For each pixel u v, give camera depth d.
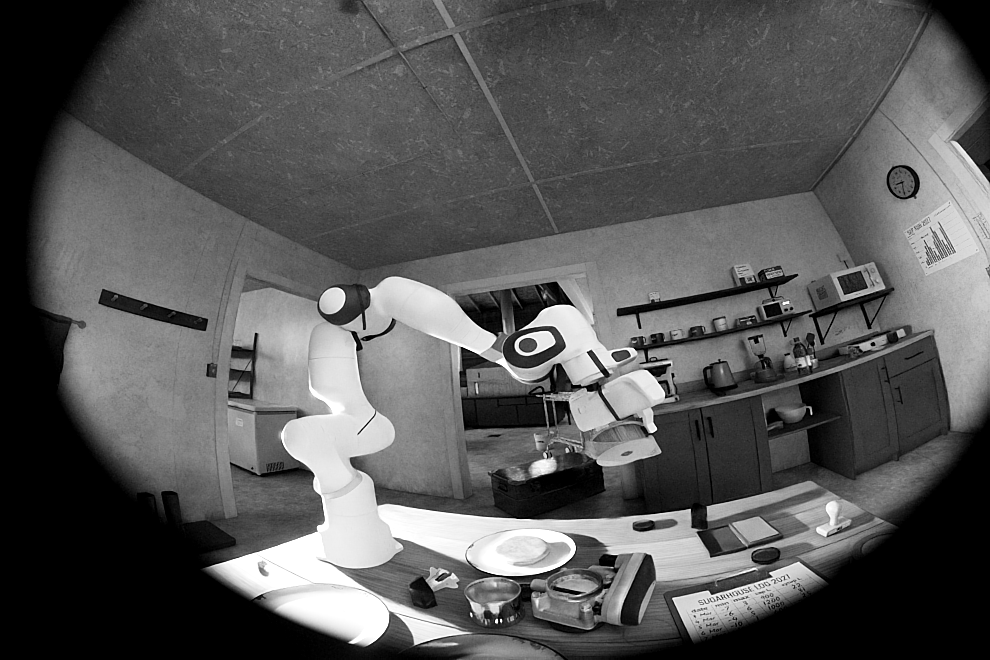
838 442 1.189
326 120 1.337
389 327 0.711
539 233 2.817
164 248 1.323
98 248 0.887
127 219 1.083
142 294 1.125
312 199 1.950
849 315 1.839
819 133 1.620
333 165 1.667
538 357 0.527
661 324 2.279
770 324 2.032
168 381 1.119
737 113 1.503
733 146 1.793
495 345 0.600
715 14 0.925
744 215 2.483
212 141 1.250
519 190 2.151
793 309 1.895
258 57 0.900
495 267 2.871
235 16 0.685
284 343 3.111
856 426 1.101
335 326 0.629
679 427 1.458
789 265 2.180
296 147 1.466
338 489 0.417
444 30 0.991
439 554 0.412
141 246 1.166
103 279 0.896
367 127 1.438
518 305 9.038
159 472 0.770
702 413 1.454
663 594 0.229
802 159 1.916
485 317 9.128
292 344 3.072
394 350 2.731
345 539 0.357
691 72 1.247
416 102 1.338
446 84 1.263
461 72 1.209
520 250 2.888
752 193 2.391
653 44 1.105
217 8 0.619
